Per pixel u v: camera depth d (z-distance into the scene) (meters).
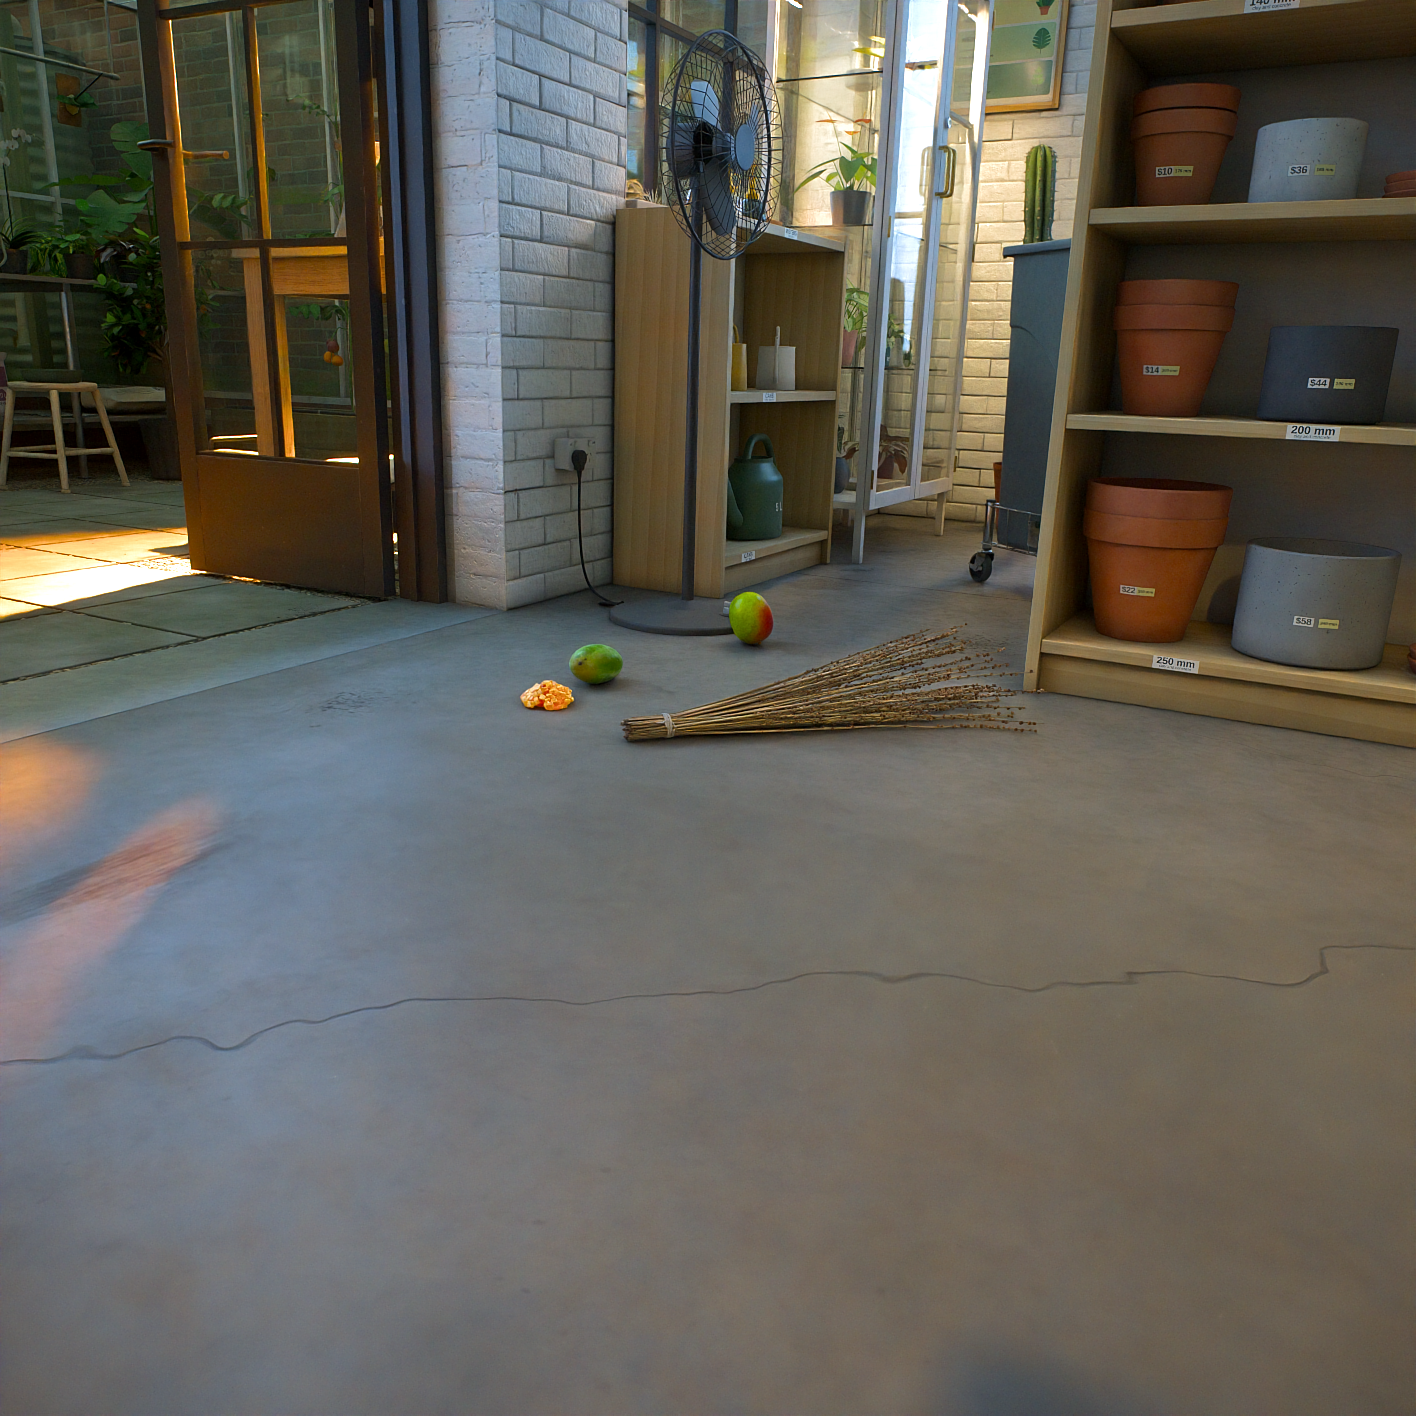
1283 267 2.128
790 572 3.327
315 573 2.875
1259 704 1.992
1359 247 2.065
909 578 3.294
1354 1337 0.722
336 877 1.315
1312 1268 0.777
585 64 2.652
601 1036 1.021
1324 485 2.176
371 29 2.481
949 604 2.945
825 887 1.325
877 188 3.227
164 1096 0.922
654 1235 0.790
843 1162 0.868
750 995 1.094
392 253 2.598
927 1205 0.826
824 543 3.487
